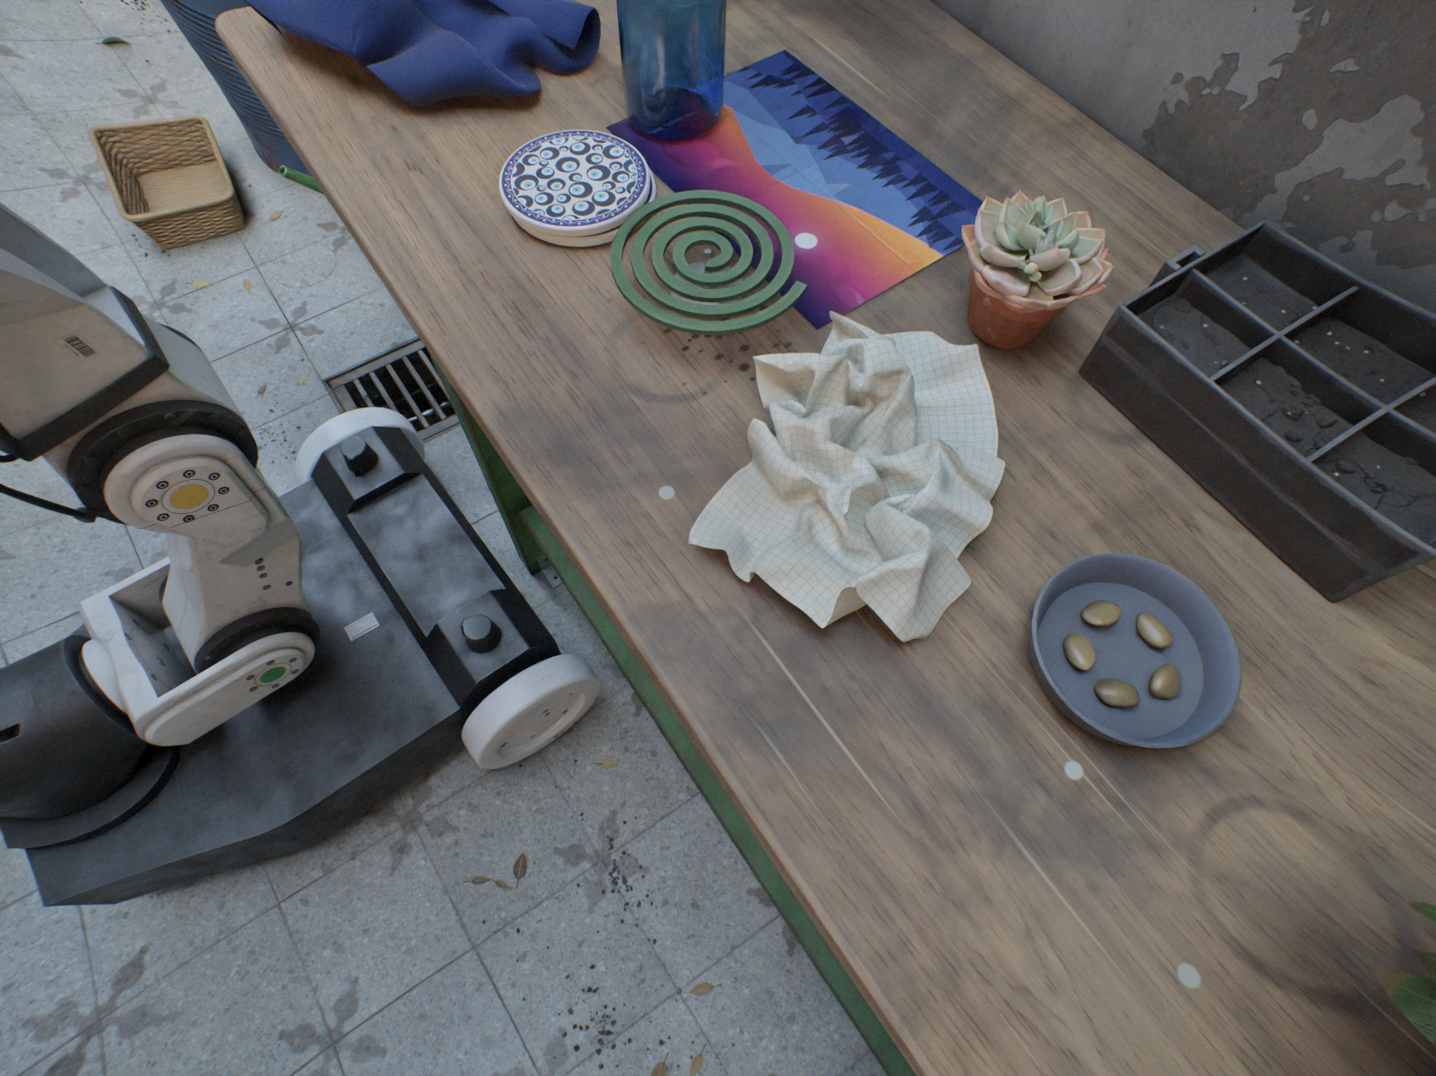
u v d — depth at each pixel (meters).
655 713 1.041
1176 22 0.545
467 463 1.471
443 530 1.188
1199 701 0.395
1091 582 0.423
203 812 1.020
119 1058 1.056
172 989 1.083
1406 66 0.480
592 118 0.597
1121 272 0.536
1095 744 0.389
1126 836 0.370
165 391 0.679
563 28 0.602
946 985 0.340
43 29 1.972
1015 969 0.344
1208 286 0.458
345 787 1.047
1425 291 0.511
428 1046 1.054
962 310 0.517
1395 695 0.404
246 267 1.684
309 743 1.063
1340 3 0.489
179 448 0.683
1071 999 0.339
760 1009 1.082
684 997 1.086
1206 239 0.552
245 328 1.608
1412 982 0.305
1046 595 0.403
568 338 0.500
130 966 1.096
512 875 1.153
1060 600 0.419
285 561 0.927
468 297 0.513
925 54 0.644
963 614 0.419
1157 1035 0.334
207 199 1.767
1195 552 0.439
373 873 1.150
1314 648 0.415
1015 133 0.600
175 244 1.695
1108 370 0.472
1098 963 0.345
